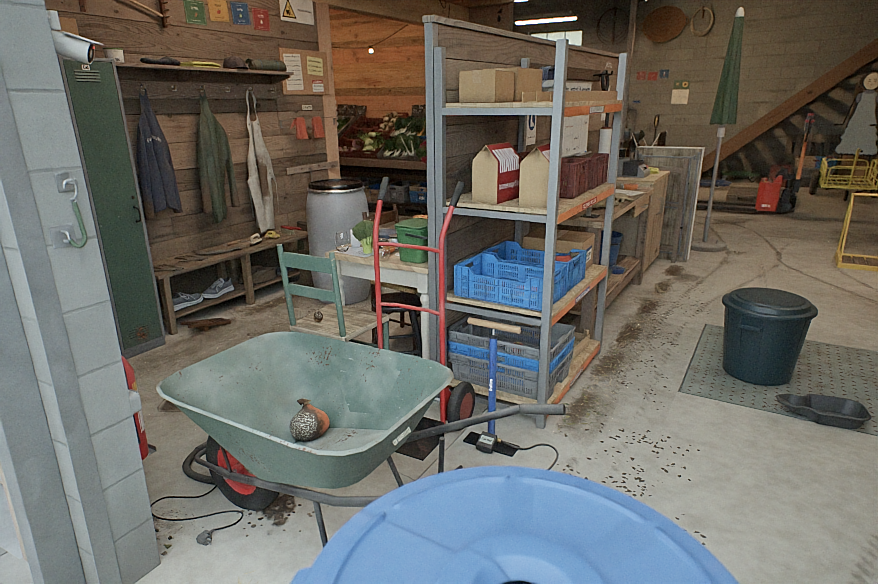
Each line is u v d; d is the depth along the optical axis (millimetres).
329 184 4563
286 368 2382
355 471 1731
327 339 2363
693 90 11463
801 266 5634
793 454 2716
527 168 2660
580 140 4583
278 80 5004
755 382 3351
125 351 3744
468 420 2002
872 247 6279
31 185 1567
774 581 2020
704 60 11235
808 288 5001
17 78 1507
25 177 1547
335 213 4435
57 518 1856
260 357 2353
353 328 3000
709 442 2807
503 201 2833
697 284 5132
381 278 3224
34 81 1539
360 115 9067
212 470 2404
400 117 8696
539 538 992
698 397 3222
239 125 4826
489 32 3062
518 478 1169
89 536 1859
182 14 4259
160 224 4349
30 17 1513
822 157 10344
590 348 3611
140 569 2047
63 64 3198
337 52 9006
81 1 3674
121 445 1906
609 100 3034
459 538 1013
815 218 7751
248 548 2176
